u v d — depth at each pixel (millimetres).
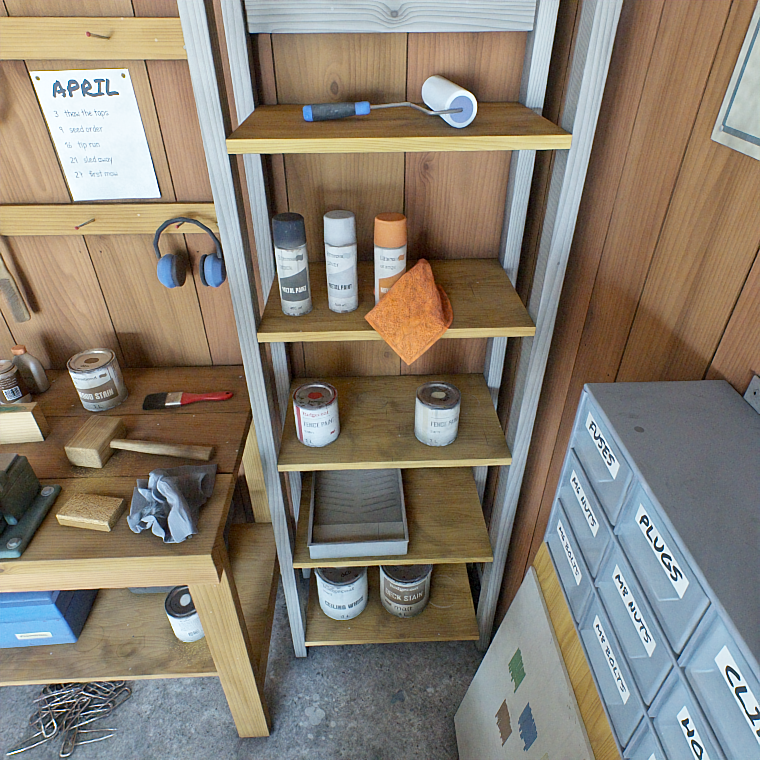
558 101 1094
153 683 1717
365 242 1348
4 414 1220
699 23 642
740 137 573
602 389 587
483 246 1365
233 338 1493
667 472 483
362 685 1706
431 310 1073
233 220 941
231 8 1012
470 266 1337
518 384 1221
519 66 1140
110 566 1015
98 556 1007
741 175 575
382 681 1716
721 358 613
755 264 557
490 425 1389
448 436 1314
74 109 1156
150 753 1558
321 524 1601
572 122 878
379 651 1795
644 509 473
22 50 1077
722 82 603
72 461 1190
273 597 1695
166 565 1020
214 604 1205
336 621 1776
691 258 665
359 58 1121
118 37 1069
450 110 904
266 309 1154
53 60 1106
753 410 556
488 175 1265
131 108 1158
